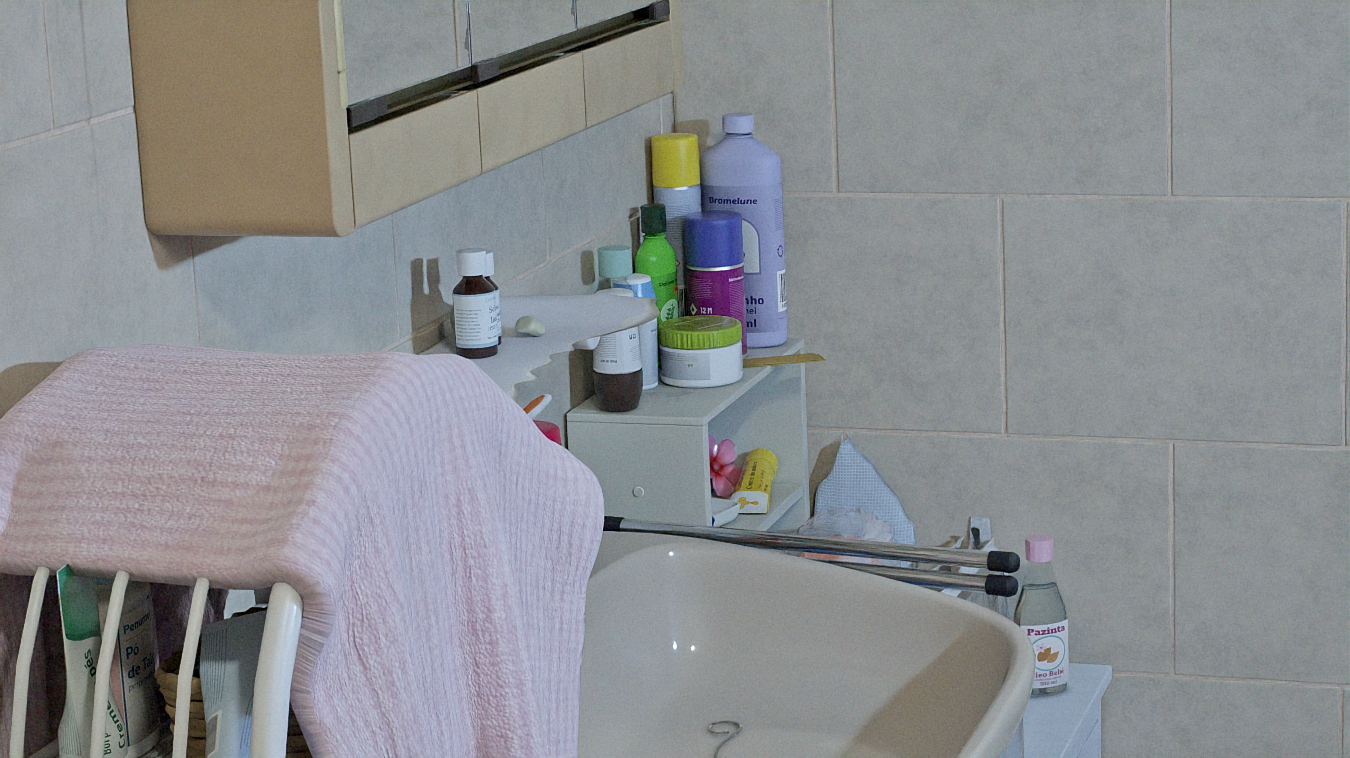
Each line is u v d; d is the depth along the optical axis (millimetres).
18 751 1665
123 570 1673
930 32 2999
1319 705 3032
